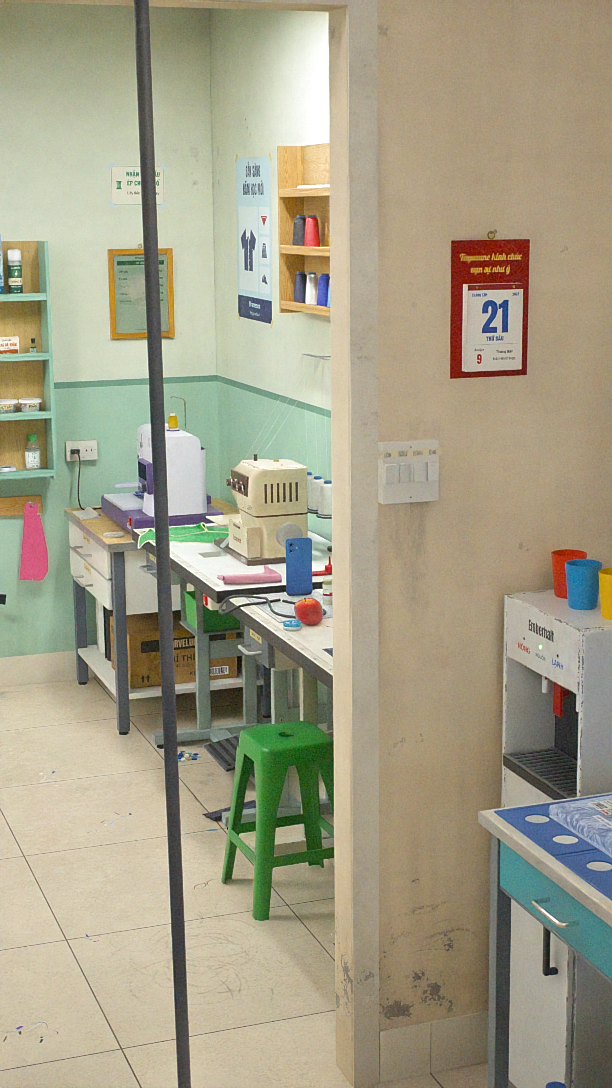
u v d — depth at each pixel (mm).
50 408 6240
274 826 4347
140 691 5905
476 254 3255
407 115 3159
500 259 3275
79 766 5574
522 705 3426
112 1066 3623
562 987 3230
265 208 5844
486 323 3266
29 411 6236
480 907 3547
